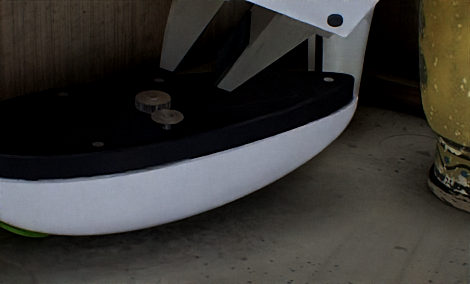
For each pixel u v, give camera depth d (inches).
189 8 17.38
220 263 20.17
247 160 20.91
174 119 20.02
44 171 19.24
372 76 30.38
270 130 21.11
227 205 22.47
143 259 20.24
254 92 21.73
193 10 17.41
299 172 24.12
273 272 19.91
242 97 21.51
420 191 23.35
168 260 20.23
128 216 20.18
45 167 19.21
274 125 21.12
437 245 21.05
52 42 26.97
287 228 21.57
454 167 22.52
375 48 31.04
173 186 20.19
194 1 17.23
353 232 21.48
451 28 20.94
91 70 28.27
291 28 17.56
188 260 20.25
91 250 20.52
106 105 20.94
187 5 17.33
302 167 24.38
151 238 21.03
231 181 20.96
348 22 16.34
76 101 21.03
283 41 17.85
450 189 22.70
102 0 27.91
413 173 24.23
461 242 21.20
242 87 21.91
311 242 21.04
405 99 27.63
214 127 20.35
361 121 27.13
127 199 19.88
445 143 22.44
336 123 22.26
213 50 31.91
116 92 21.45
